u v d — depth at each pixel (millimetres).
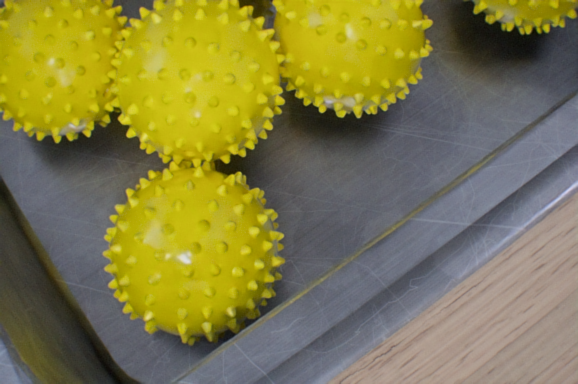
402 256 376
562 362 361
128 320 541
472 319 368
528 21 558
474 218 382
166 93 465
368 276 373
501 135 582
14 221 553
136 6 620
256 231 470
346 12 501
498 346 364
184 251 454
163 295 459
